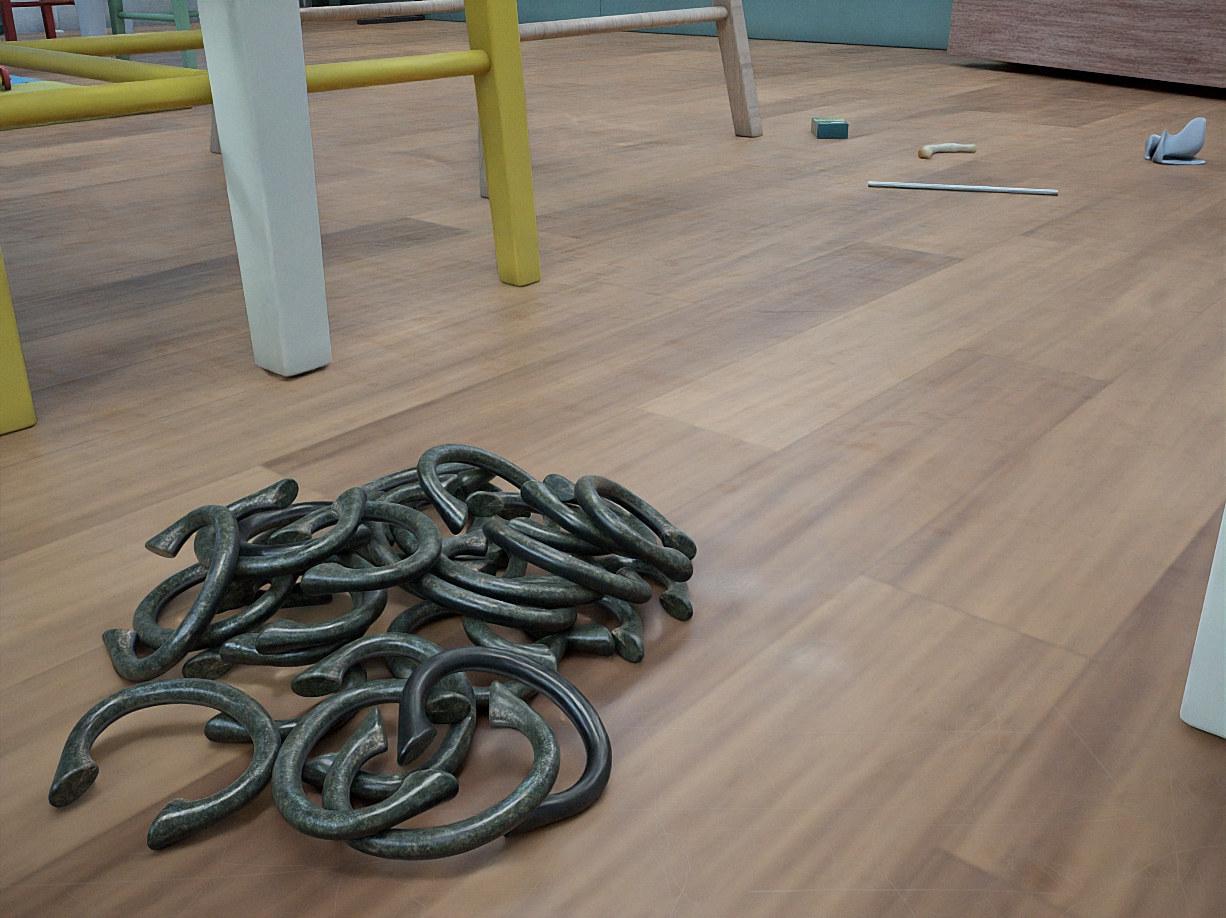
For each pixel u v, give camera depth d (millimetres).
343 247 1036
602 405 684
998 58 2311
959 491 576
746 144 1533
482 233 1082
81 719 385
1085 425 652
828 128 1567
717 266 969
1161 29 1968
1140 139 1553
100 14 2410
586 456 617
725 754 392
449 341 794
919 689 425
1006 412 670
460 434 645
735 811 366
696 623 467
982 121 1710
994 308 856
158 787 378
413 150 1505
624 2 3314
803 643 453
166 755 393
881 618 469
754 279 932
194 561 515
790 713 412
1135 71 2030
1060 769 384
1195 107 1834
